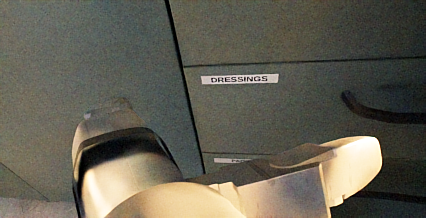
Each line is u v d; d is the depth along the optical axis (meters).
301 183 0.125
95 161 0.123
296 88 0.354
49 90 0.420
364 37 0.288
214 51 0.326
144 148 0.127
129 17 0.305
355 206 0.591
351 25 0.280
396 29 0.277
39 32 0.337
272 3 0.273
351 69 0.321
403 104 0.353
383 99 0.350
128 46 0.336
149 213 0.084
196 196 0.090
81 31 0.328
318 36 0.294
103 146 0.129
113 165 0.120
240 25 0.295
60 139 0.530
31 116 0.481
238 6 0.279
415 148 0.416
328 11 0.272
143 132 0.127
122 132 0.130
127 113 0.162
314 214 0.127
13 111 0.476
